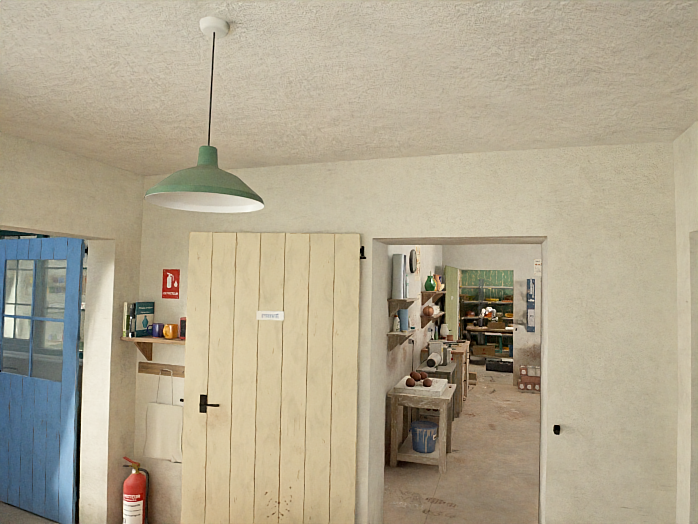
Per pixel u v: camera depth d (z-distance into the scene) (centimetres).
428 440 444.3
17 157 246.7
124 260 321.6
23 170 250.2
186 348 278.0
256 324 275.8
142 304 317.1
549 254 250.1
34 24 136.3
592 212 244.5
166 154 281.3
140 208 336.1
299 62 161.1
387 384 456.6
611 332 238.2
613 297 238.9
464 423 591.5
